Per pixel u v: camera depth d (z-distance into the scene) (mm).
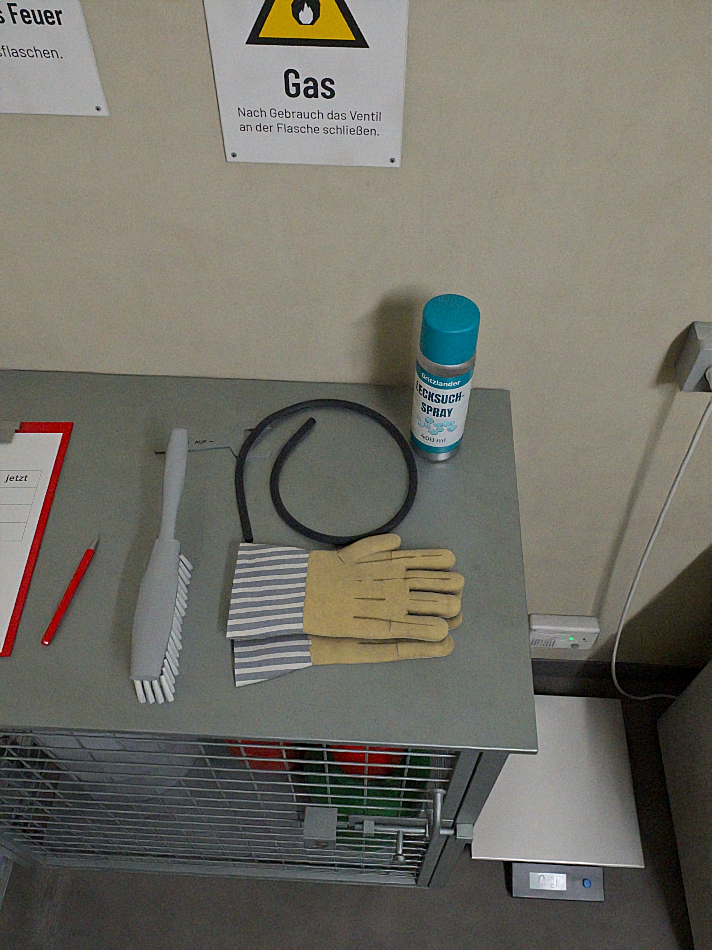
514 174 826
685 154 799
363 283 951
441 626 838
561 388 1079
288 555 889
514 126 784
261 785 1691
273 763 1572
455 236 891
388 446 1013
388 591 862
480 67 740
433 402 911
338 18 708
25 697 817
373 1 695
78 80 764
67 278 966
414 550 896
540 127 784
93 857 1579
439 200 855
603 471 1222
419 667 839
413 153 812
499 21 706
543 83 749
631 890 1583
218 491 970
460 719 807
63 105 785
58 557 914
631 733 1768
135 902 1564
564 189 837
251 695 820
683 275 919
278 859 1463
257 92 765
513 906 1565
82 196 872
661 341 1002
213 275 952
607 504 1292
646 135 785
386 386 1074
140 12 715
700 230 869
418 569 889
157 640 792
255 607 852
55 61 751
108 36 733
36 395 1060
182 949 1518
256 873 1564
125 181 855
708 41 712
